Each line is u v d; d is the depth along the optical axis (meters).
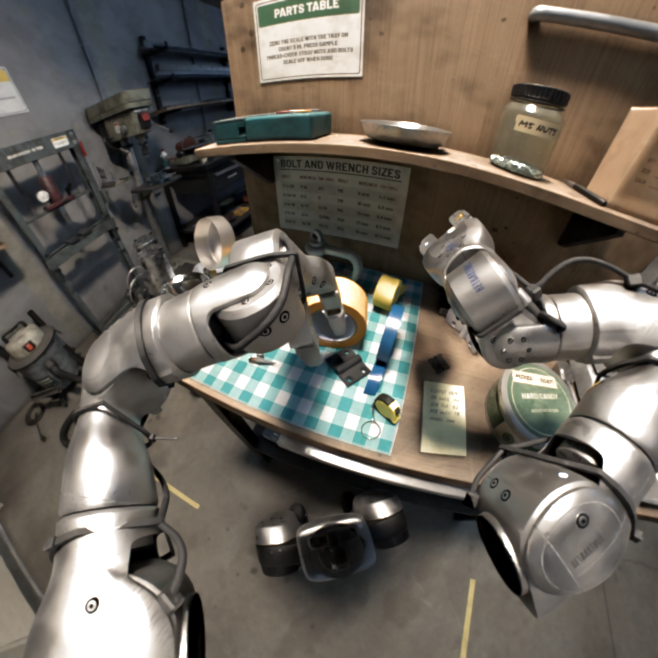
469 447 0.324
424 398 0.383
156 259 1.094
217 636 0.565
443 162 0.277
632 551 0.598
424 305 0.537
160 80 1.358
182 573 0.088
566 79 0.209
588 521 0.075
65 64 0.863
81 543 0.080
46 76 0.813
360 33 0.269
